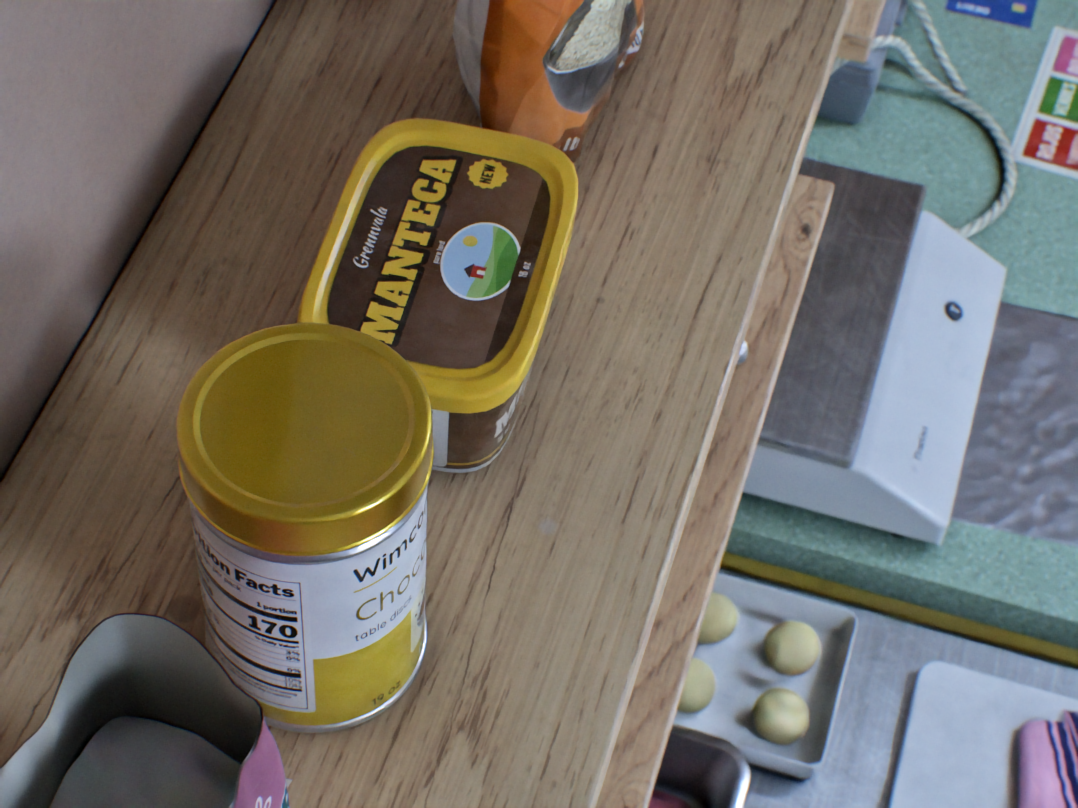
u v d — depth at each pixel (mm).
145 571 795
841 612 1747
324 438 676
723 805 1622
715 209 920
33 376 826
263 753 604
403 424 681
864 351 1769
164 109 889
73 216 823
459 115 949
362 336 701
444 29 983
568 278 893
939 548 1780
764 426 1717
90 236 845
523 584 799
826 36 990
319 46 972
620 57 936
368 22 983
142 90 859
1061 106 2105
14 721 755
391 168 843
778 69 975
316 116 945
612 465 834
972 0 2196
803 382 1746
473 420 795
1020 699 1722
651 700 1174
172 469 824
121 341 862
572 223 829
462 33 870
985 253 1914
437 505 819
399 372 692
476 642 782
